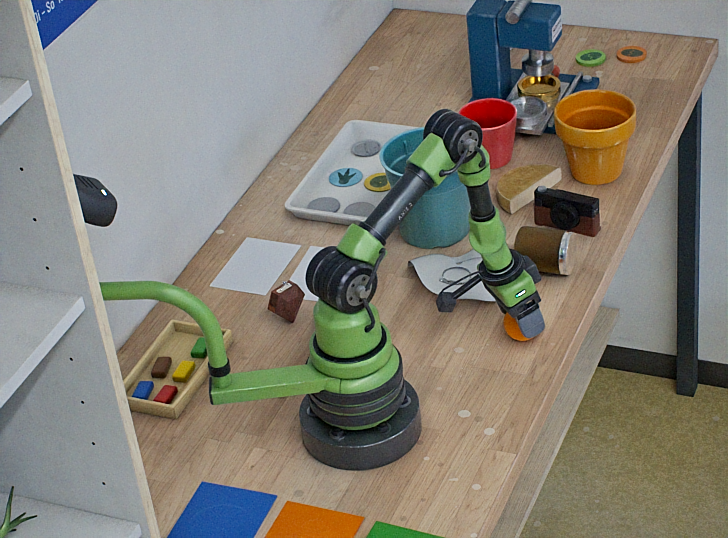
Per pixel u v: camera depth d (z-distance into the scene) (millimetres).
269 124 3132
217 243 2946
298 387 2384
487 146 3007
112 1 2558
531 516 3597
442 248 2864
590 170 2947
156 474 2471
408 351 2645
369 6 3493
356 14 3436
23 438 2039
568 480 3675
